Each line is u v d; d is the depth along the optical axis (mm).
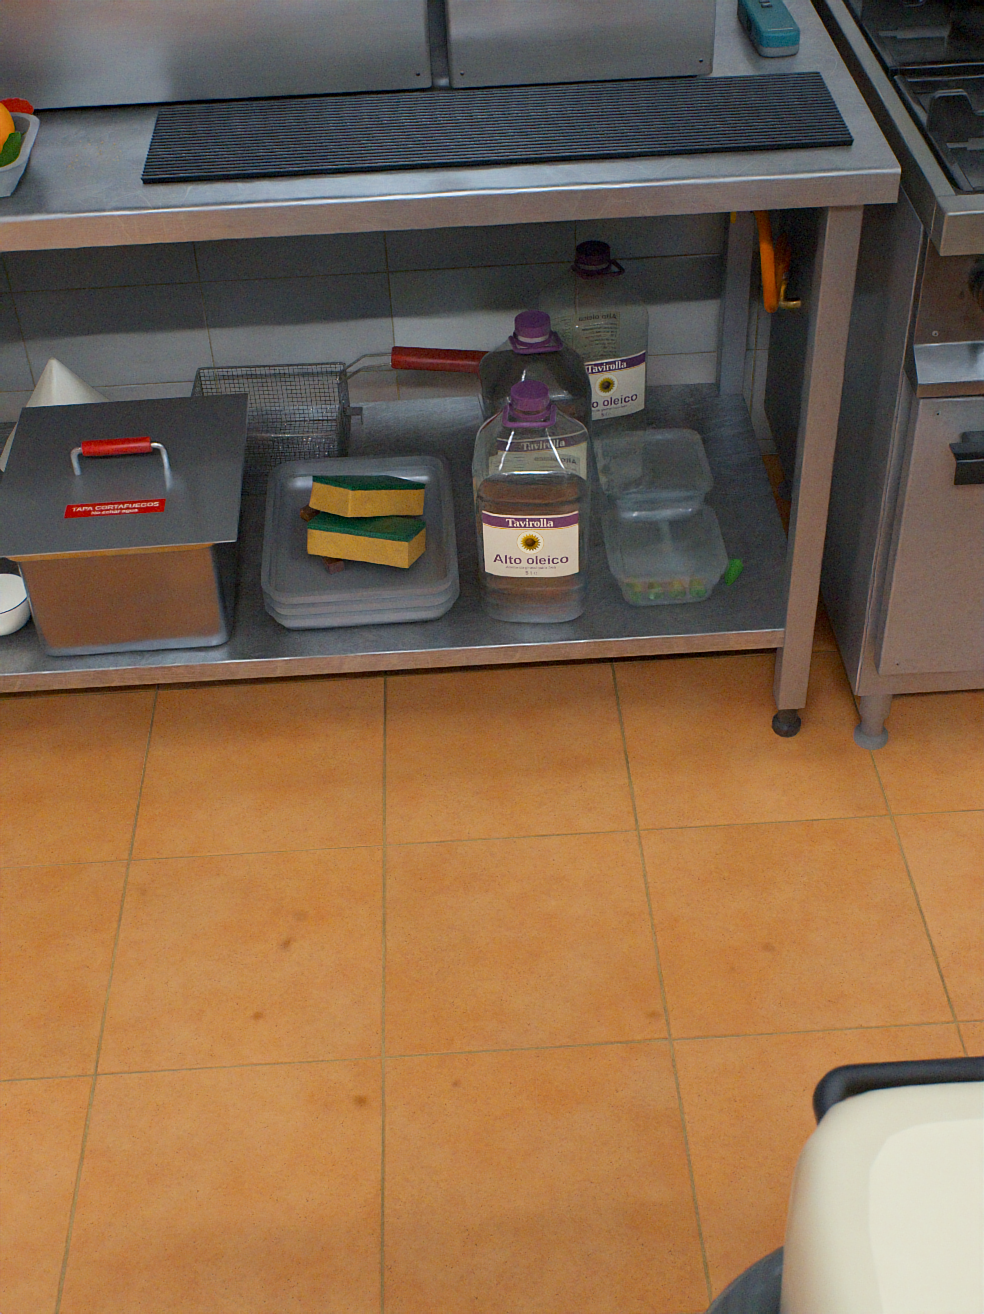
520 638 2242
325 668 2243
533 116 1895
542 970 2065
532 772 2330
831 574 2318
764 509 2445
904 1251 458
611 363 2432
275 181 1800
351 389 2783
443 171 1804
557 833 2242
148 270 2624
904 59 2057
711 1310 611
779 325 2586
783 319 2552
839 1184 479
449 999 2037
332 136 1872
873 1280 452
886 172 1773
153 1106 1935
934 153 1822
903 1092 505
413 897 2163
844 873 2168
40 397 2452
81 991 2066
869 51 2018
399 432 2637
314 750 2380
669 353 2766
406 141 1853
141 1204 1839
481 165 1810
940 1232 462
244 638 2263
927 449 1907
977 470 1847
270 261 2623
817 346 1949
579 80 1947
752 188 1777
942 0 2094
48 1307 1751
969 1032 1972
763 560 2352
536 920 2127
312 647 2243
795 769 2316
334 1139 1893
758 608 2272
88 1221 1825
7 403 2769
